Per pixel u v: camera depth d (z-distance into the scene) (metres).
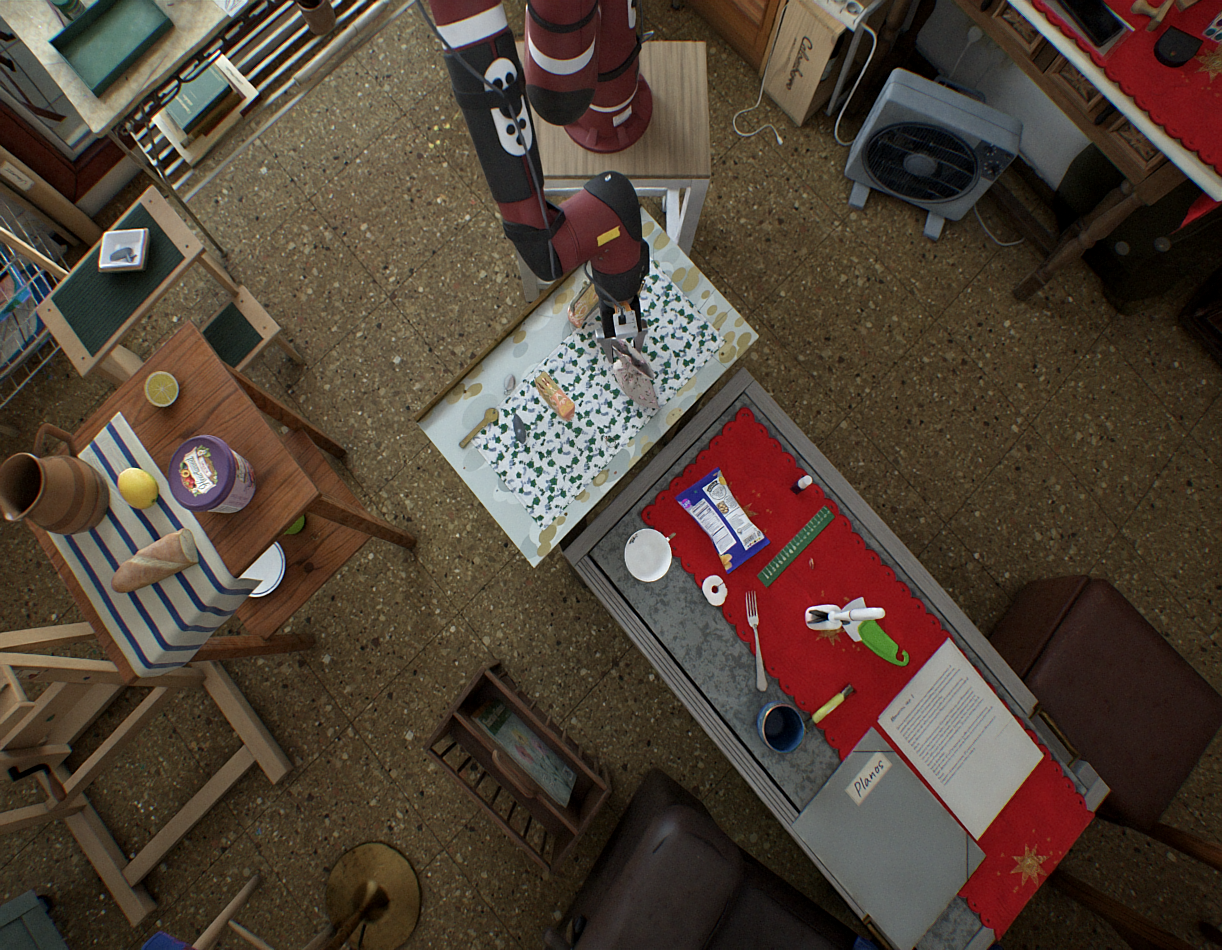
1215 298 2.103
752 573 1.506
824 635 1.485
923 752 1.442
